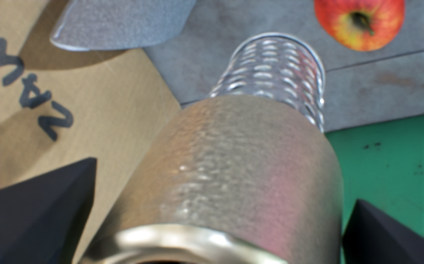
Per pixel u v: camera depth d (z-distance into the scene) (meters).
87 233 0.360
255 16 0.410
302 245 0.074
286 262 0.068
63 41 0.279
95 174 0.096
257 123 0.097
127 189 0.088
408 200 0.389
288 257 0.069
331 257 0.080
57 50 0.366
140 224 0.072
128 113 0.428
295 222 0.077
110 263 0.072
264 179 0.082
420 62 0.398
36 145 0.334
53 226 0.075
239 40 0.432
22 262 0.063
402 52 0.399
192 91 0.490
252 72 0.136
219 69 0.462
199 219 0.070
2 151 0.309
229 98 0.107
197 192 0.076
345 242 0.099
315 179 0.091
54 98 0.355
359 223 0.095
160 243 0.069
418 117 0.440
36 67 0.345
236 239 0.068
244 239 0.068
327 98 0.457
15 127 0.321
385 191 0.407
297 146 0.095
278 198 0.079
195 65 0.465
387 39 0.329
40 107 0.342
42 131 0.341
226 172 0.081
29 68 0.339
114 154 0.401
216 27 0.428
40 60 0.350
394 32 0.326
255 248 0.068
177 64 0.469
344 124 0.475
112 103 0.411
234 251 0.067
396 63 0.406
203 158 0.085
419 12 0.367
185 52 0.456
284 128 0.099
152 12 0.325
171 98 0.493
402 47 0.396
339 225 0.093
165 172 0.084
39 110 0.341
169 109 0.488
